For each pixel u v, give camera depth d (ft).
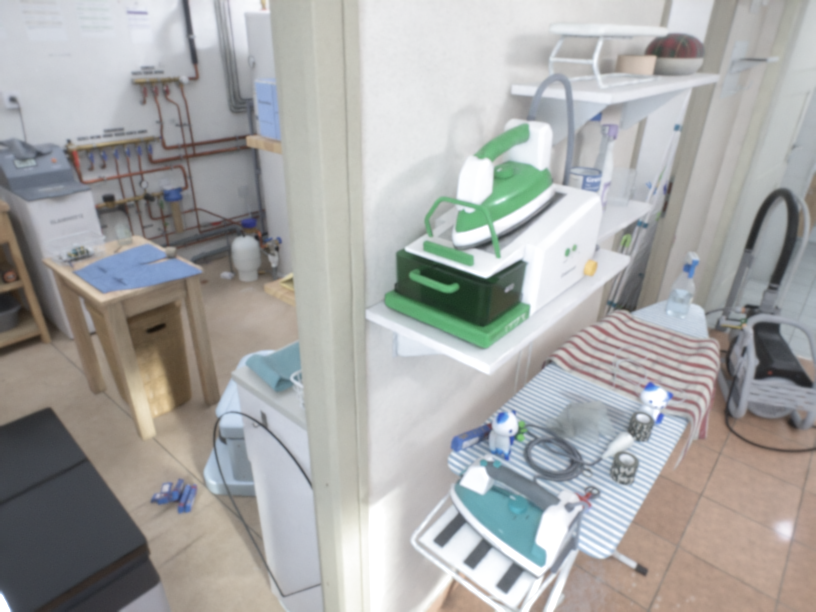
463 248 2.898
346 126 2.592
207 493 7.147
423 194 3.288
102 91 10.875
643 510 7.085
